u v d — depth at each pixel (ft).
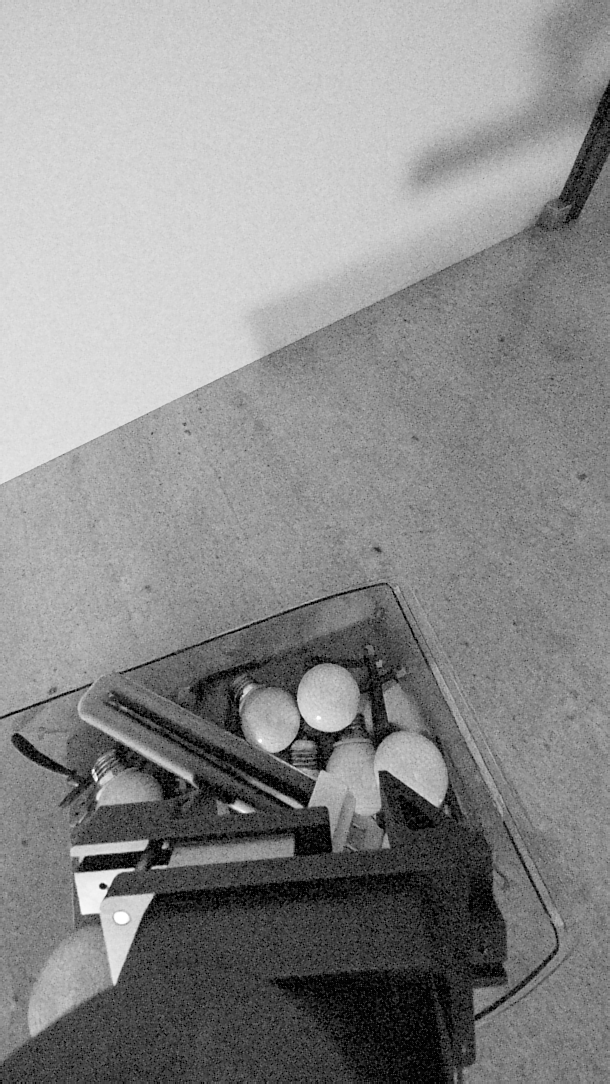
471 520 1.223
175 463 1.463
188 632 1.164
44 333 1.181
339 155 1.206
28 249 1.011
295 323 1.618
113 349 1.323
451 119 1.291
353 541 1.237
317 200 1.278
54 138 0.884
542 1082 0.711
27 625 1.234
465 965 0.337
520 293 1.669
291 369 1.619
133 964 0.286
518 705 0.983
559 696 0.981
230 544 1.282
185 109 0.954
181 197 1.088
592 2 1.228
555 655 1.024
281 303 1.510
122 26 0.810
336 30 0.980
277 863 0.343
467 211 1.612
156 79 0.892
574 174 1.710
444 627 1.088
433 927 0.294
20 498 1.472
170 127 0.966
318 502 1.316
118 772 0.913
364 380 1.544
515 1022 0.747
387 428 1.424
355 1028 0.257
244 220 1.215
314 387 1.558
